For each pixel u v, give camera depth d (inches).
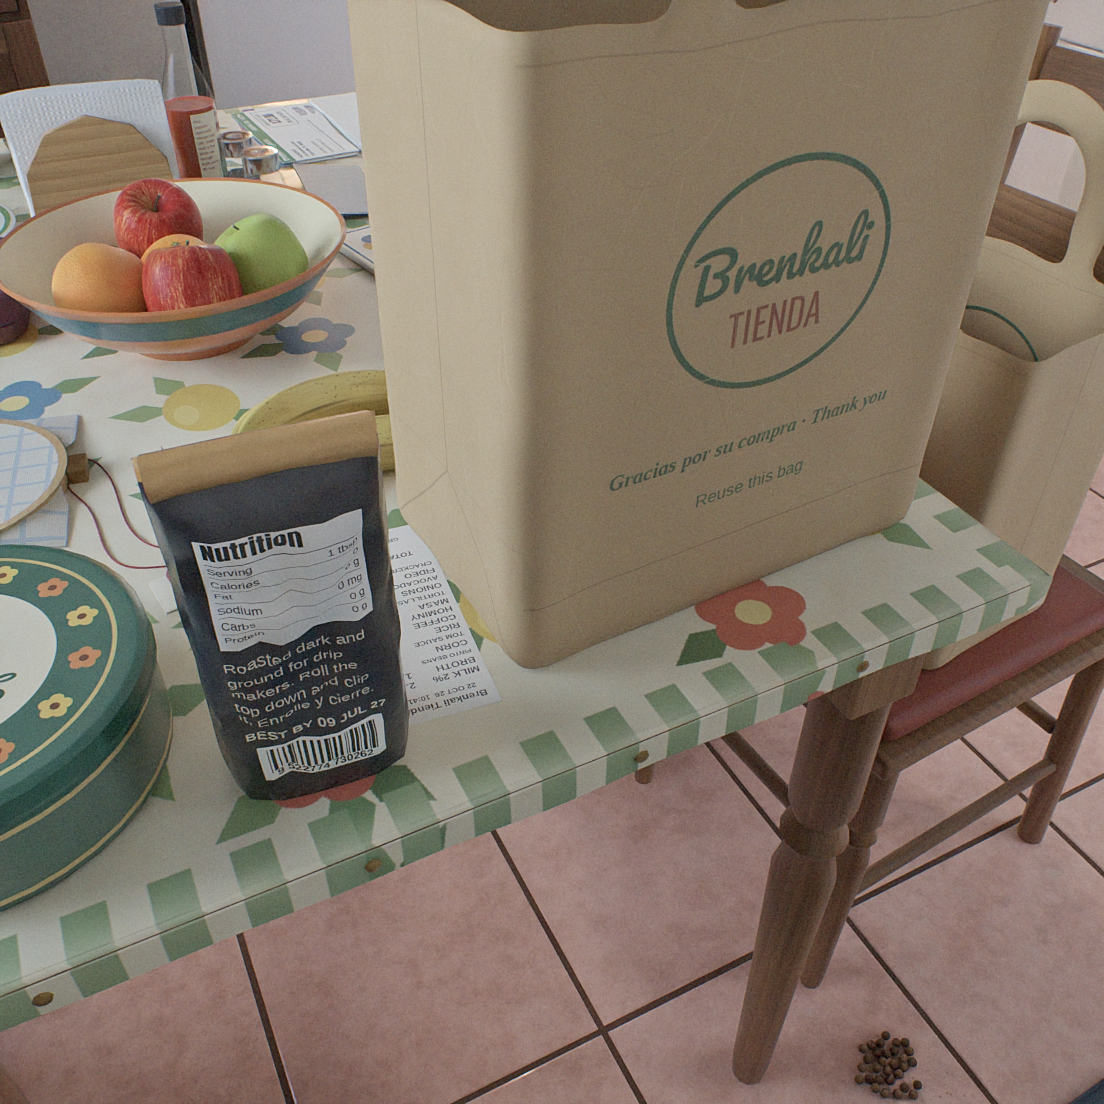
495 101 15.60
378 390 30.32
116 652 19.56
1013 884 52.65
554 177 16.20
